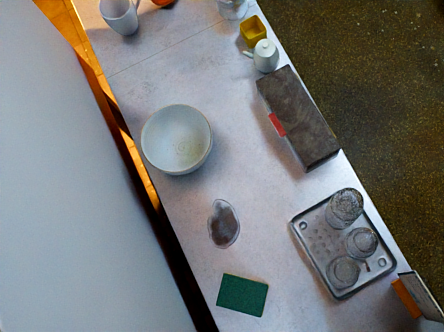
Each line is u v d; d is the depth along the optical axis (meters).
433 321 1.018
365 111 2.138
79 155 0.901
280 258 1.083
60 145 0.818
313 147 1.066
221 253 1.100
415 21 2.217
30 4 1.111
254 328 1.053
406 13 2.232
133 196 1.188
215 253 1.101
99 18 1.286
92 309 0.617
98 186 0.924
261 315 1.028
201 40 1.237
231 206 1.124
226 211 1.122
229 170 1.145
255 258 1.089
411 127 2.099
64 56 1.197
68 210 0.705
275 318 1.053
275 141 1.151
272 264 1.082
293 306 1.055
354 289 1.040
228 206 1.125
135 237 1.011
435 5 2.226
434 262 1.953
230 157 1.153
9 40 0.825
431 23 2.207
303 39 2.255
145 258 1.007
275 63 1.149
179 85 1.213
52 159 0.745
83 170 0.879
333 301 1.049
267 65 1.143
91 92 1.311
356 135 2.116
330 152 1.059
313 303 1.052
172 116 1.139
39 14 1.152
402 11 2.236
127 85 1.229
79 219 0.732
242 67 1.207
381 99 2.144
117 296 0.731
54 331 0.497
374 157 2.084
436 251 1.963
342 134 2.124
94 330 0.592
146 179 2.170
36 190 0.627
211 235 1.112
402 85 2.149
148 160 1.071
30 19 1.042
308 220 1.090
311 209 1.090
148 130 1.114
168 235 2.097
